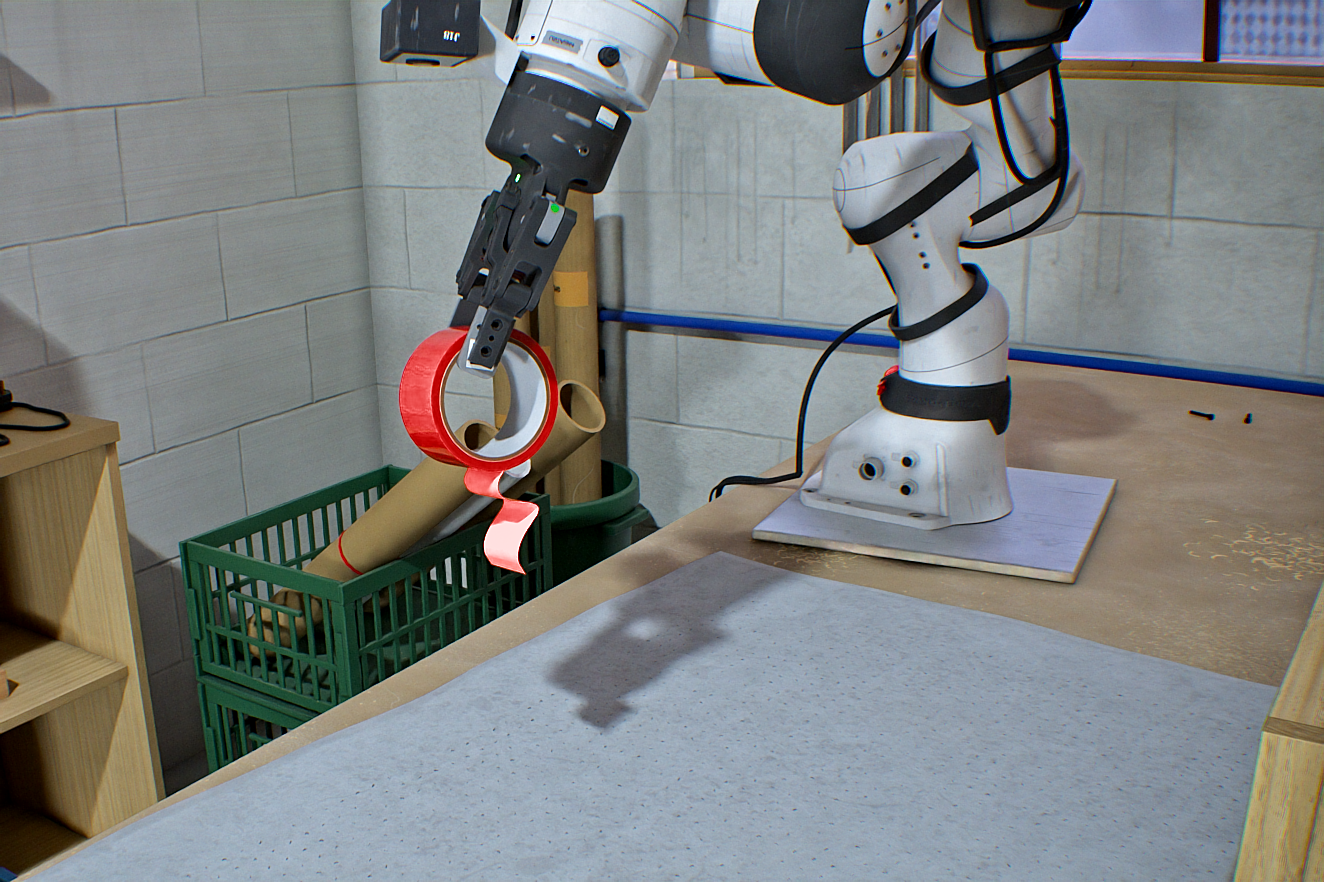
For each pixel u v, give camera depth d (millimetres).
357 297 3129
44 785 2503
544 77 764
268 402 2972
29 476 2228
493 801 954
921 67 1258
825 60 765
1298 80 1893
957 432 1378
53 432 2023
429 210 2982
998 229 1328
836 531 1398
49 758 2460
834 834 886
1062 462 1618
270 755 1042
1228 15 1982
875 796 927
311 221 2977
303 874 880
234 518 2953
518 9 802
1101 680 1063
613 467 2689
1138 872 814
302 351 3025
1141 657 1096
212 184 2747
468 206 2913
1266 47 1960
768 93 2417
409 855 895
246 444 2943
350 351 3142
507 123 776
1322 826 596
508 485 1969
